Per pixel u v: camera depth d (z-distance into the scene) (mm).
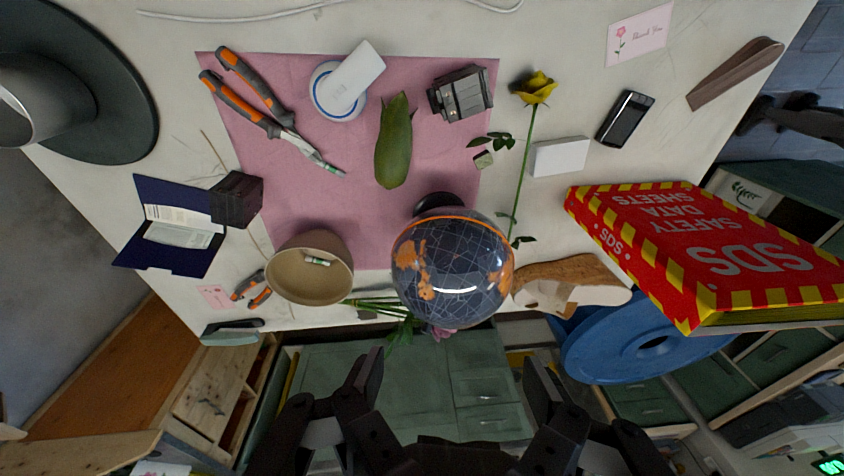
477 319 376
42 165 447
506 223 596
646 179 556
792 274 345
